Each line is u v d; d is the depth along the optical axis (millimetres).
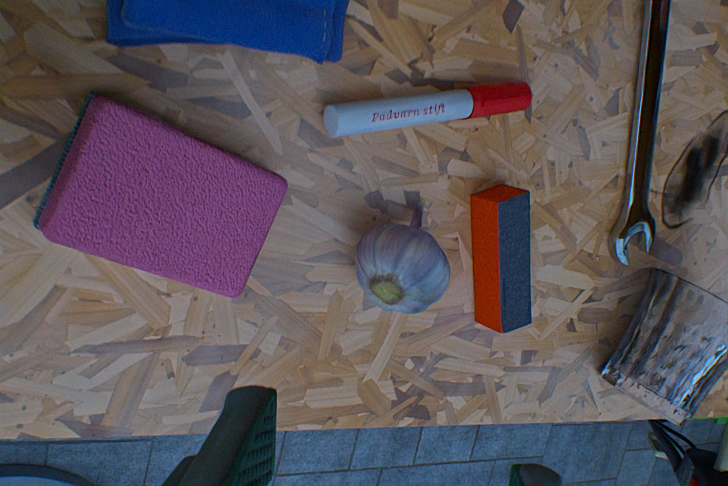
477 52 420
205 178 320
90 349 340
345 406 432
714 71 546
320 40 341
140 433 365
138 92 324
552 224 491
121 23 302
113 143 295
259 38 324
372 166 400
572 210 498
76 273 328
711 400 664
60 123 309
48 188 310
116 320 344
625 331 565
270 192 338
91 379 344
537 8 437
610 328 554
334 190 391
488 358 489
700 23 523
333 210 394
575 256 512
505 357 498
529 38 439
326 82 372
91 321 337
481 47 421
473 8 411
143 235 311
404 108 382
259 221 339
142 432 365
